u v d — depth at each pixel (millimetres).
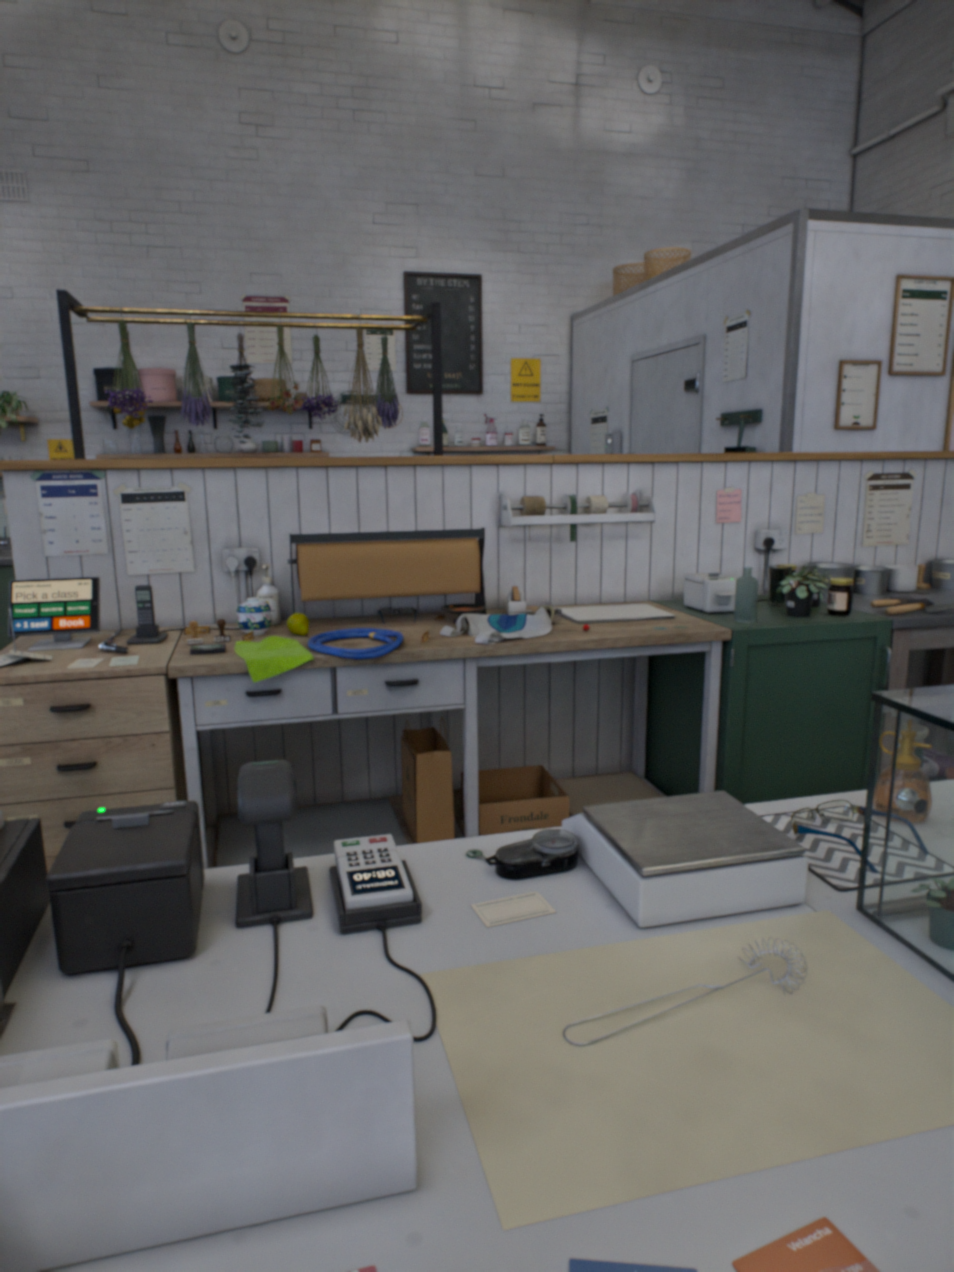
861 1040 786
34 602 2509
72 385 2758
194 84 5254
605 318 5549
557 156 5868
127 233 5330
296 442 5650
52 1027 819
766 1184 632
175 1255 581
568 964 910
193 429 5652
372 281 5738
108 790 2315
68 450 5490
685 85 5984
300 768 3051
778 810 1302
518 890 1069
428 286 5824
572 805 2966
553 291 6048
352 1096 600
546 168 5868
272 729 2997
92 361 5424
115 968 913
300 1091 589
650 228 6128
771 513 3307
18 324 5283
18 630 2473
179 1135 574
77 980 893
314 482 2861
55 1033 810
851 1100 713
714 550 3279
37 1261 567
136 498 2734
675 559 3246
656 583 3247
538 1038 794
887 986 866
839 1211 609
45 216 5202
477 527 3031
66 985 884
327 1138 602
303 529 2884
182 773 2556
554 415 6233
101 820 1010
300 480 2849
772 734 2810
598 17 5750
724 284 4149
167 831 970
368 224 5660
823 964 904
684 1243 585
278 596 2824
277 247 5553
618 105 5899
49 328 5329
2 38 4970
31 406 5391
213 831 2902
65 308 2709
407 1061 605
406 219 5712
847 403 3781
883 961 909
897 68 5931
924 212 5780
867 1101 712
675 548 3237
